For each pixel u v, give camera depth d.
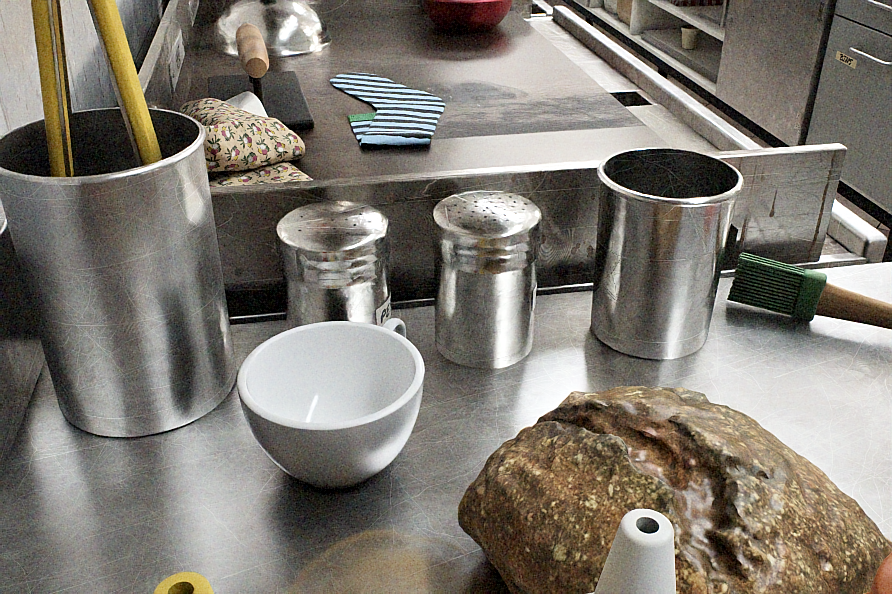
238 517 0.441
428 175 0.612
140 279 0.449
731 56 3.075
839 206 0.762
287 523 0.438
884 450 0.487
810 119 2.690
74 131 0.501
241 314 0.635
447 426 0.505
